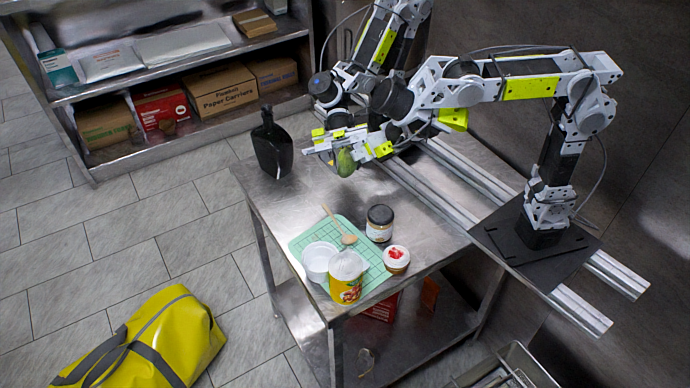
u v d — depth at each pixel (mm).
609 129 1008
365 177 1289
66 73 2195
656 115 907
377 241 1116
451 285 1850
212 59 2412
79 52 2436
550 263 1023
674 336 1069
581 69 778
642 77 902
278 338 1915
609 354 1275
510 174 1289
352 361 1638
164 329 1603
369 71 1121
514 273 1049
